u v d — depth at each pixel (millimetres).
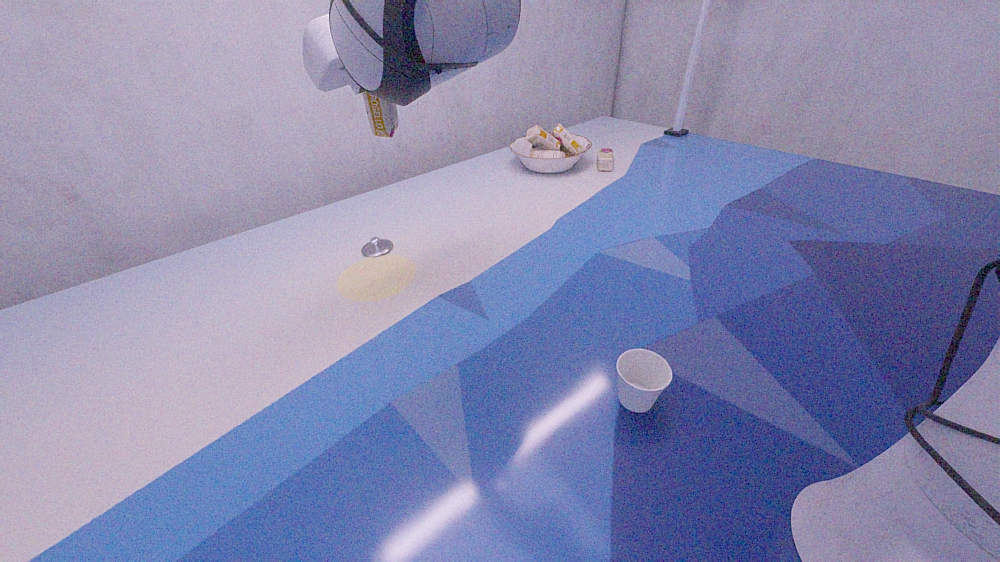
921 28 957
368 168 1131
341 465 418
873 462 293
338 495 392
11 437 472
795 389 461
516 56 1281
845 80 1105
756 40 1226
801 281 623
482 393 483
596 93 1621
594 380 489
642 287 635
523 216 864
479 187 1012
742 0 1210
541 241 772
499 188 999
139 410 494
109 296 706
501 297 636
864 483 288
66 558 360
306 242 827
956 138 989
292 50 884
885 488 267
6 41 633
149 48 739
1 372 564
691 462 398
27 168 710
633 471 394
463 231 825
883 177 916
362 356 547
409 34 270
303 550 354
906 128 1051
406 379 508
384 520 371
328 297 664
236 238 861
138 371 549
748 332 540
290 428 459
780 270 649
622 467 398
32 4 632
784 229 754
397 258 753
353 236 836
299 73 913
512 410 461
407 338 571
